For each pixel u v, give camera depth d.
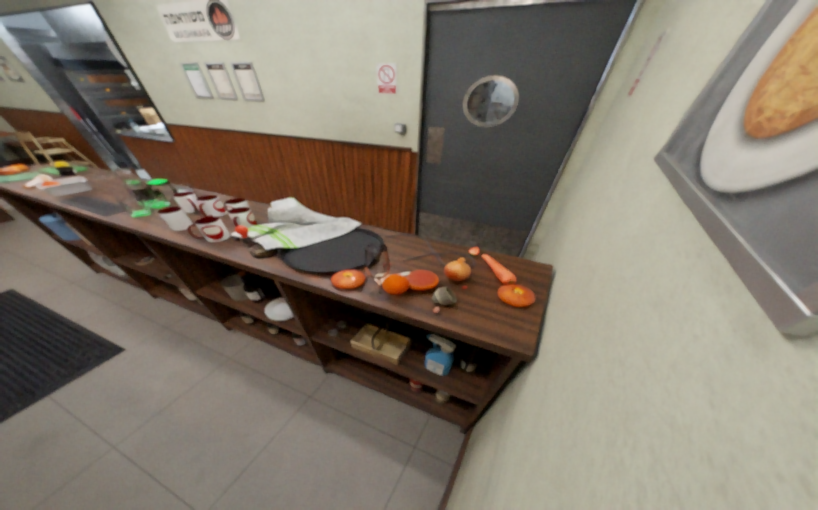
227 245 1.033
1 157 4.475
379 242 1.055
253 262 0.940
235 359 1.685
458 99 1.859
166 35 2.391
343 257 0.964
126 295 2.162
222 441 1.307
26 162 5.214
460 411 1.341
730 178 0.235
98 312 2.005
